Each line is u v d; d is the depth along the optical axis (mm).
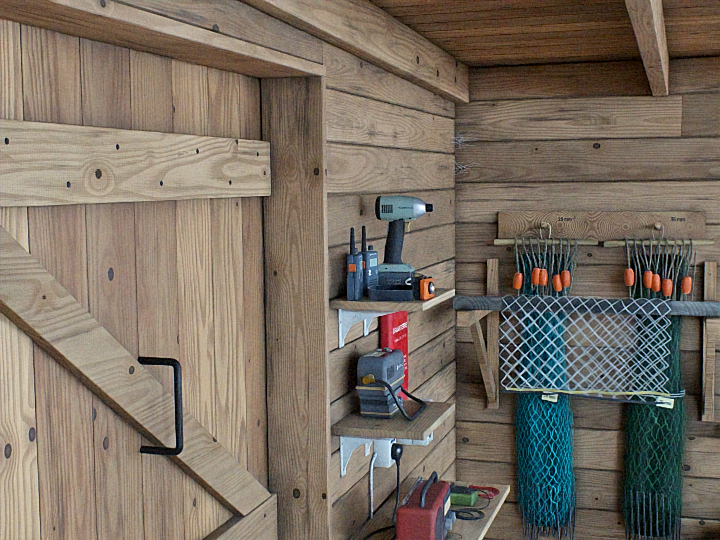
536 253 3367
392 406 2397
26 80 1467
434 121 3220
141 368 1740
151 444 1829
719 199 3251
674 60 3256
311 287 2261
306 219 2251
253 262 2245
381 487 2722
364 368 2357
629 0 1808
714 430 3317
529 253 3374
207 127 2020
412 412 2452
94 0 1364
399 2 2412
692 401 3331
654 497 3310
